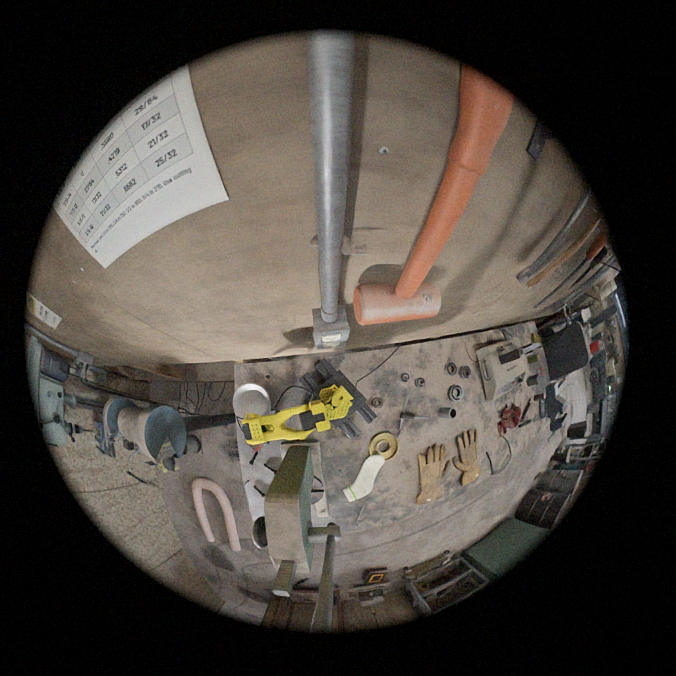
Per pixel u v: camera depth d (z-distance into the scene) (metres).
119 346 0.316
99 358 0.394
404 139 0.068
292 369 0.608
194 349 0.420
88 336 0.204
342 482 0.456
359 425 0.534
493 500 0.782
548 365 0.596
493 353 0.526
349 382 0.545
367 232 0.159
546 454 0.776
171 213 0.092
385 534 0.856
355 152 0.083
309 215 0.135
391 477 0.455
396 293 0.195
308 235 0.157
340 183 0.087
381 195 0.119
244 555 0.676
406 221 0.145
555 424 0.312
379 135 0.068
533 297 0.330
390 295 0.196
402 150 0.077
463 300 0.324
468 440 0.478
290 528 0.178
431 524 0.837
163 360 0.498
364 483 0.446
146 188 0.059
